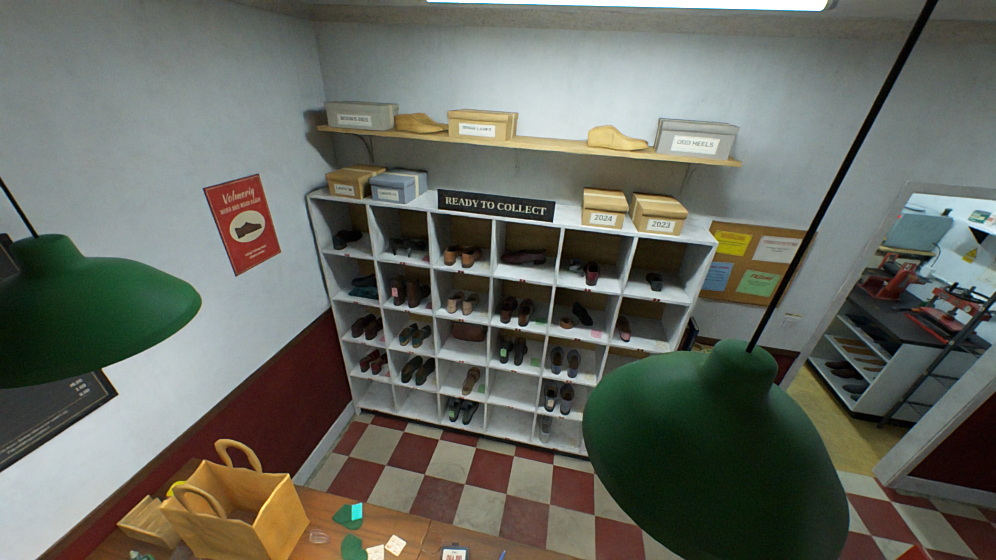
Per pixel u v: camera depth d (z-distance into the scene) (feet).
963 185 5.554
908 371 9.413
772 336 7.432
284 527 4.157
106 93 3.751
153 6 4.036
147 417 4.619
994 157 5.316
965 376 7.369
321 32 6.380
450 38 6.014
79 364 1.800
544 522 7.605
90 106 3.644
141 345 1.972
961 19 4.547
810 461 1.247
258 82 5.466
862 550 7.442
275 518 3.980
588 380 7.599
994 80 4.921
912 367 9.338
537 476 8.488
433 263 6.893
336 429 8.995
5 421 3.371
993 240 9.375
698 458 1.256
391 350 8.412
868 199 5.903
